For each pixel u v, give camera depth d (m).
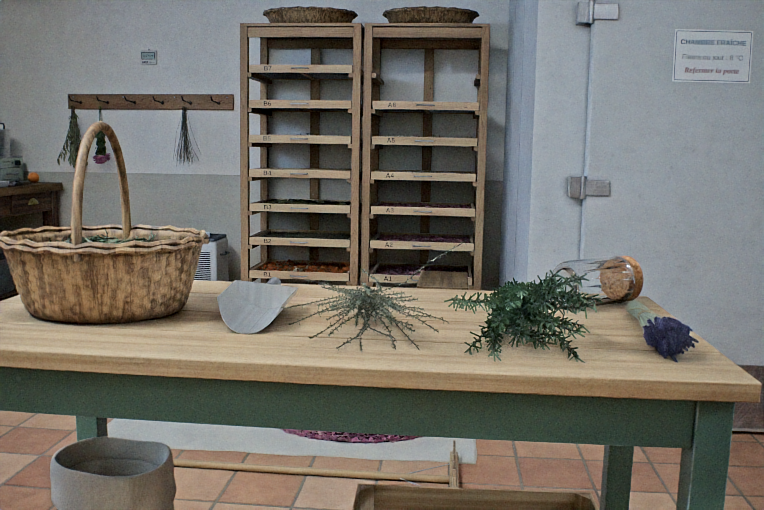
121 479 1.388
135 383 1.153
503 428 1.108
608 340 1.259
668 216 2.914
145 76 4.830
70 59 4.861
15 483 2.453
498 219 4.746
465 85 4.649
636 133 2.882
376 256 4.792
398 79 4.682
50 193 4.847
